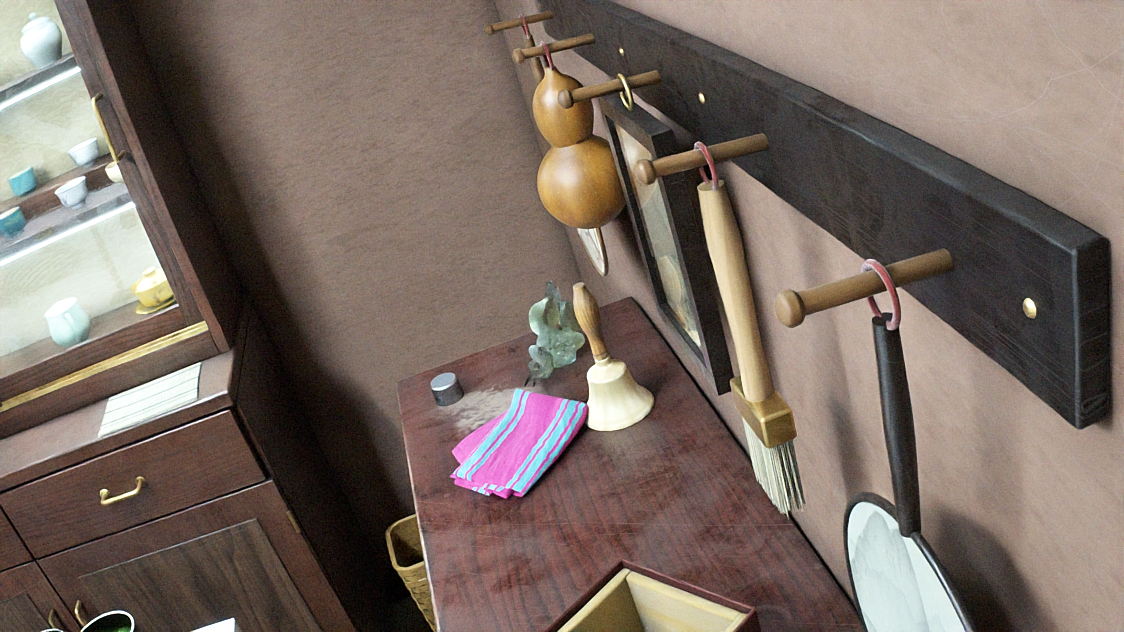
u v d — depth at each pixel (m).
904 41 0.398
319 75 1.735
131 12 1.594
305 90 1.739
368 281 1.903
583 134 0.952
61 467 1.447
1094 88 0.282
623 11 0.819
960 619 0.409
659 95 0.775
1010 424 0.421
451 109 1.814
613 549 0.931
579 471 1.057
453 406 1.250
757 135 0.569
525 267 1.964
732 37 0.610
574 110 0.935
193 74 1.679
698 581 0.860
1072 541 0.390
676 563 0.889
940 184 0.379
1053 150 0.319
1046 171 0.328
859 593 0.571
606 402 1.108
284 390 1.856
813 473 0.789
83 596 1.543
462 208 1.890
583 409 1.123
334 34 1.713
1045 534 0.415
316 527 1.698
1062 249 0.307
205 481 1.514
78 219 1.498
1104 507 0.356
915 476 0.430
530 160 1.884
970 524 0.501
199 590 1.584
